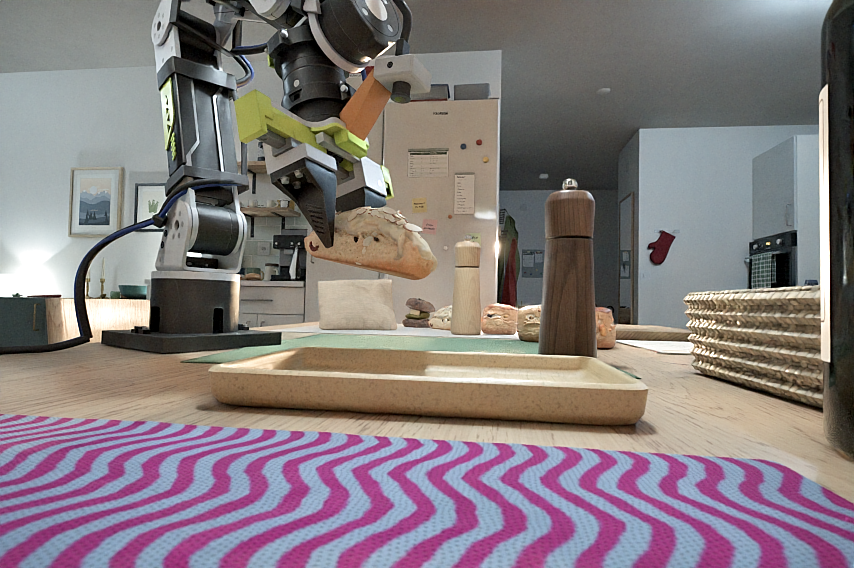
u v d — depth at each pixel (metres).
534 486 0.142
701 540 0.112
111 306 0.940
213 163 0.561
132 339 0.500
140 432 0.190
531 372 0.338
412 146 2.473
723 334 0.363
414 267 0.345
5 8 2.762
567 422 0.223
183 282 0.519
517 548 0.105
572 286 0.446
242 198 3.280
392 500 0.131
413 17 2.760
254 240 3.253
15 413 0.221
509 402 0.222
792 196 3.668
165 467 0.152
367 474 0.150
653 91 3.630
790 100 3.731
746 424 0.231
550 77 3.445
